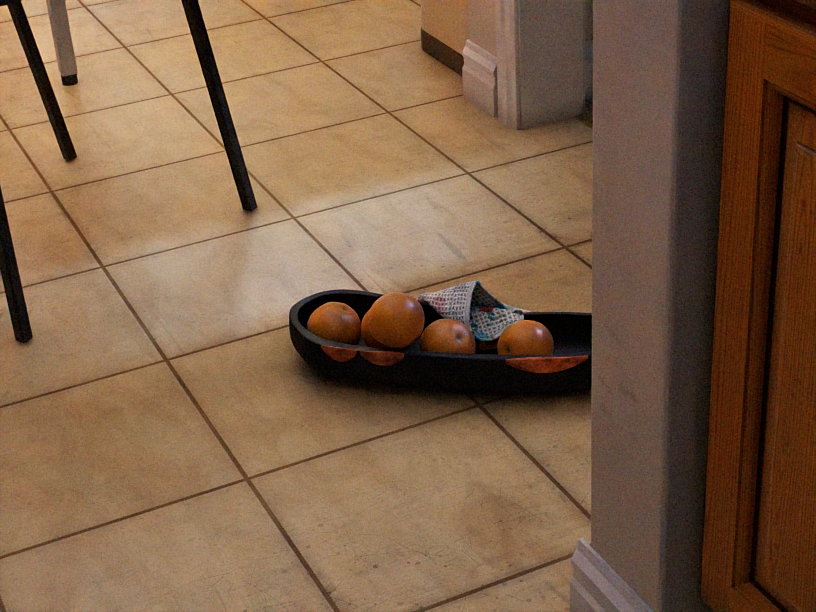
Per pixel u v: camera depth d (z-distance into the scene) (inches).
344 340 76.12
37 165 102.14
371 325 73.68
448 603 61.57
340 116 106.74
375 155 100.59
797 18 40.51
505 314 76.25
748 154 43.24
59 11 112.03
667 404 49.74
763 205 43.44
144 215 94.53
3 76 117.32
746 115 42.85
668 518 52.07
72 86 114.66
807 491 45.04
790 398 44.58
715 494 49.86
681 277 47.54
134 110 109.79
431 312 77.68
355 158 100.34
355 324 76.47
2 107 111.68
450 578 62.91
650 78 45.40
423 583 62.73
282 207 94.47
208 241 90.95
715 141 45.77
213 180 98.52
